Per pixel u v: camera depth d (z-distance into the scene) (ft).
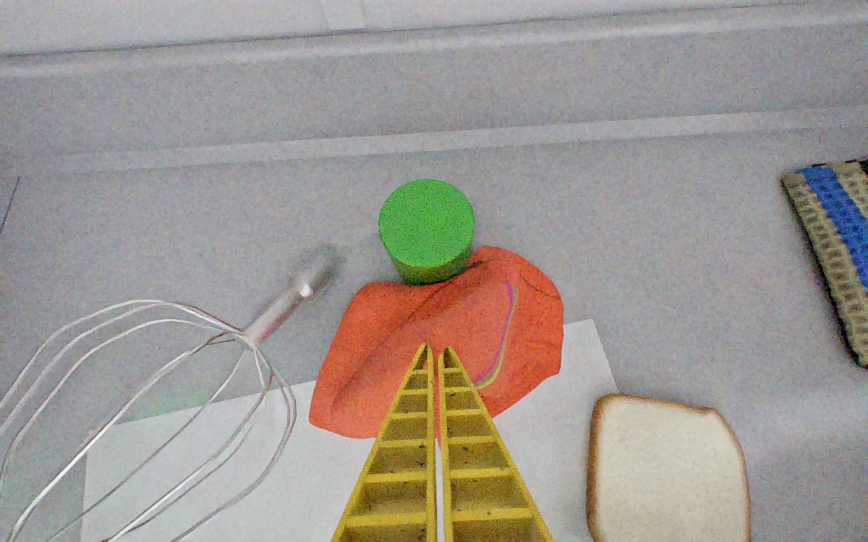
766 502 0.779
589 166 1.044
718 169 1.027
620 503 0.750
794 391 0.844
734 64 0.862
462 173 1.050
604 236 0.977
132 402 0.457
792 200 0.971
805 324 0.889
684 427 0.790
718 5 0.785
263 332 0.763
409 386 0.394
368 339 0.813
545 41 0.777
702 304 0.913
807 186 0.951
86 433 0.868
